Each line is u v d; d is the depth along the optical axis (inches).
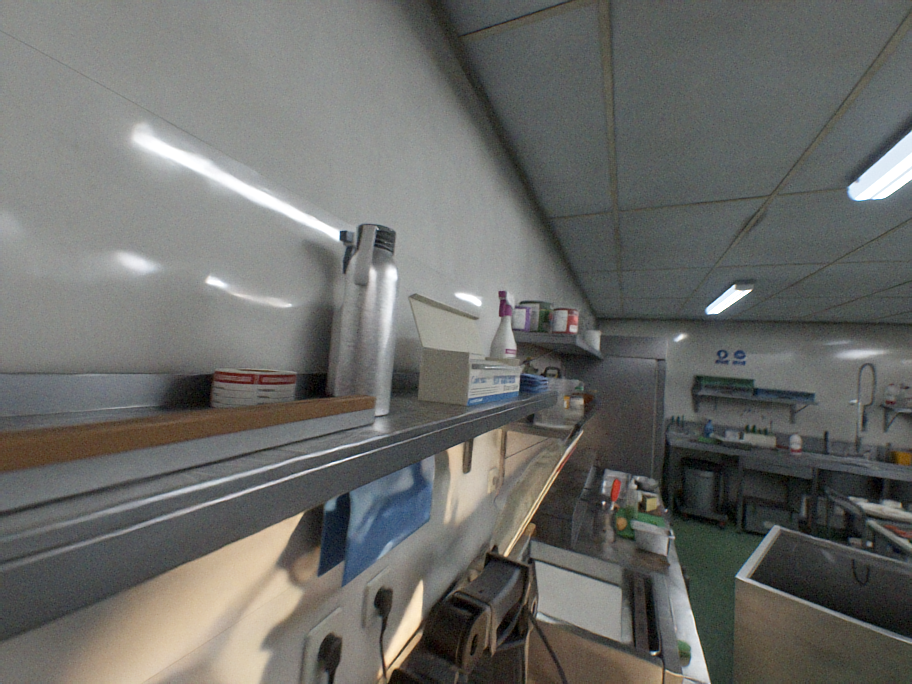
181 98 17.71
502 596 23.54
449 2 36.86
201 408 16.87
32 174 13.65
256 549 22.52
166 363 17.62
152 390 16.74
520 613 25.33
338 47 26.20
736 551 160.06
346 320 17.79
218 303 19.53
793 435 187.25
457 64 42.22
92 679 16.05
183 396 17.84
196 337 18.69
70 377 14.41
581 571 45.64
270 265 22.08
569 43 40.28
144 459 8.04
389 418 17.50
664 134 53.86
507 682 28.11
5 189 13.10
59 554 6.19
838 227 81.26
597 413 123.14
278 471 9.75
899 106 46.25
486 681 35.03
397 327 34.21
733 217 79.21
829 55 40.01
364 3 28.34
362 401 15.00
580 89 46.39
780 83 44.05
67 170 14.45
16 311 13.49
